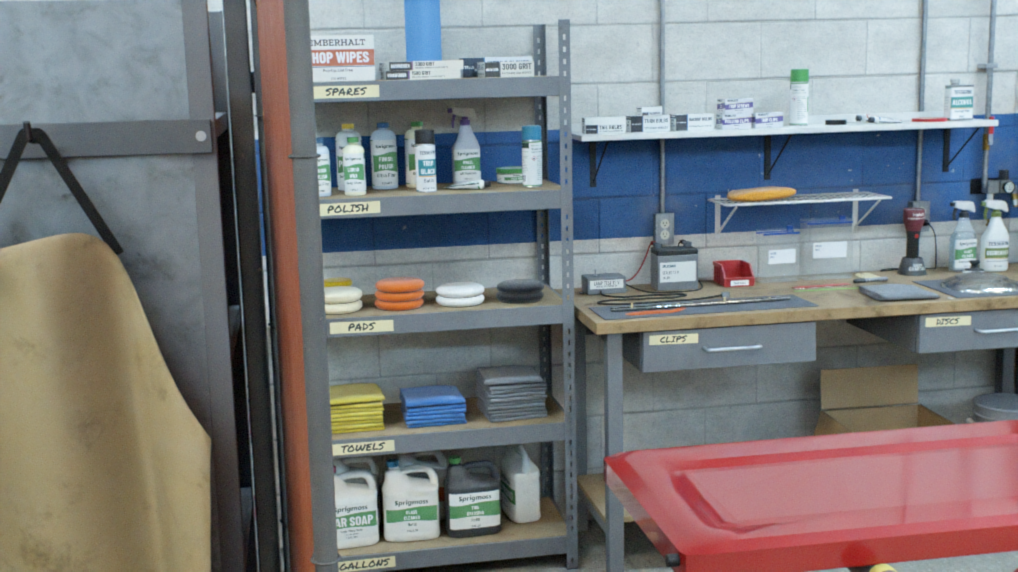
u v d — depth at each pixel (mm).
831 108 4400
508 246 4270
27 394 1637
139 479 1771
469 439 3929
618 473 2401
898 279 4325
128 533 1771
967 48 4456
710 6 4253
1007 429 2593
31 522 1702
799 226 4457
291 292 1462
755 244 4438
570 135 3814
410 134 3980
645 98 4268
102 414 1701
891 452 2493
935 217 4550
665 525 2120
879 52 4397
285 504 2232
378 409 3923
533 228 4275
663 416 4489
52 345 1620
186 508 1715
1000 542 2097
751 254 4442
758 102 4346
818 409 4600
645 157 4305
